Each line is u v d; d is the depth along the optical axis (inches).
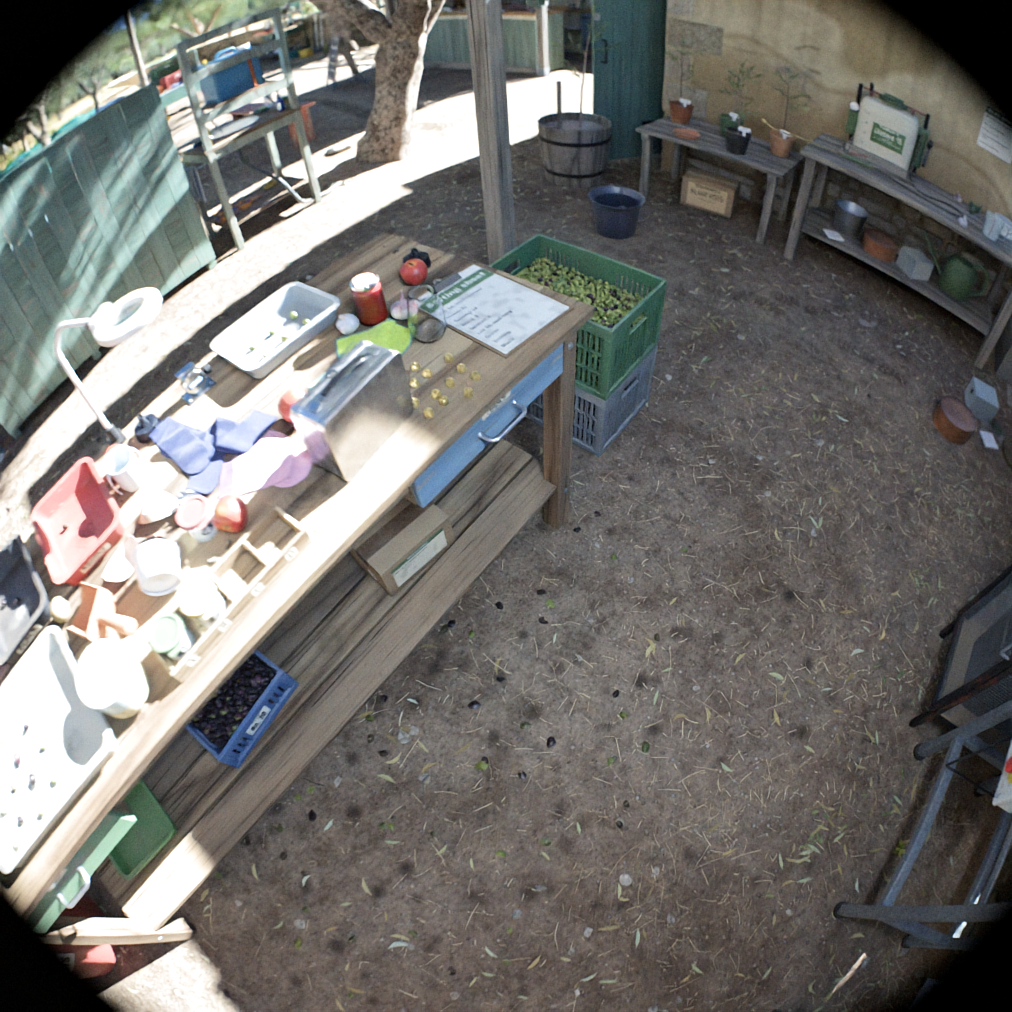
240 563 35.72
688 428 84.74
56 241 80.93
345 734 62.21
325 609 60.77
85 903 43.91
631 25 104.54
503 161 73.98
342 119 187.89
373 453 40.23
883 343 96.44
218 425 42.40
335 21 293.53
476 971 46.37
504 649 67.55
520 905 50.84
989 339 86.72
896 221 103.52
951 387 89.77
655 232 117.56
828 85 87.94
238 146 106.20
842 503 76.21
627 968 45.67
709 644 66.31
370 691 55.60
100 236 90.28
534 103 181.22
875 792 53.37
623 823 55.37
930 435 82.99
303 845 54.58
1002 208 77.69
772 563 71.72
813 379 90.29
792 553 72.33
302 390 44.76
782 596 69.00
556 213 123.24
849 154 89.36
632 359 73.71
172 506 38.37
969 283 88.39
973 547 70.30
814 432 83.69
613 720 62.08
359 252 56.50
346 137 171.20
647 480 79.80
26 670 30.15
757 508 76.49
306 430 35.96
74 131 67.94
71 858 24.46
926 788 52.17
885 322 100.44
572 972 45.88
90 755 28.03
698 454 81.97
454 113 177.37
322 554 36.22
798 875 49.44
